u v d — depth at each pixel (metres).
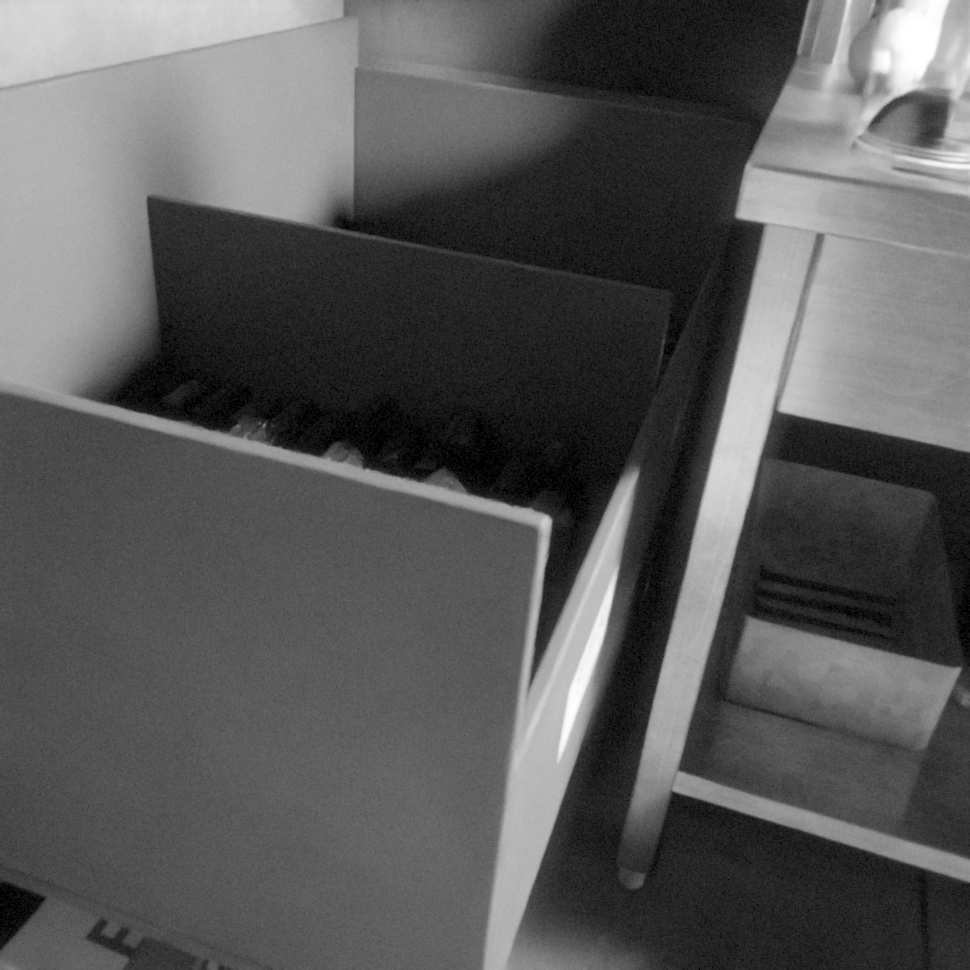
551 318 0.881
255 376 1.018
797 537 1.356
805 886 1.121
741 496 0.816
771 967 1.032
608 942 1.042
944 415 0.724
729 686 1.068
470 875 0.539
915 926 1.088
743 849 1.158
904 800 0.980
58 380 0.896
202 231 0.954
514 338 0.902
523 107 1.266
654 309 0.847
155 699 0.553
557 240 1.337
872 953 1.056
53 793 0.635
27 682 0.585
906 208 0.647
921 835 0.944
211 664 0.523
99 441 0.470
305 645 0.493
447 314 0.912
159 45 0.971
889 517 1.301
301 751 0.534
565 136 1.267
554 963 1.017
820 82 0.990
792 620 1.187
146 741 0.575
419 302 0.916
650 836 1.042
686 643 0.906
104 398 0.967
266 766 0.550
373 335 0.949
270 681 0.514
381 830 0.545
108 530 0.498
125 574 0.510
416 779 0.515
